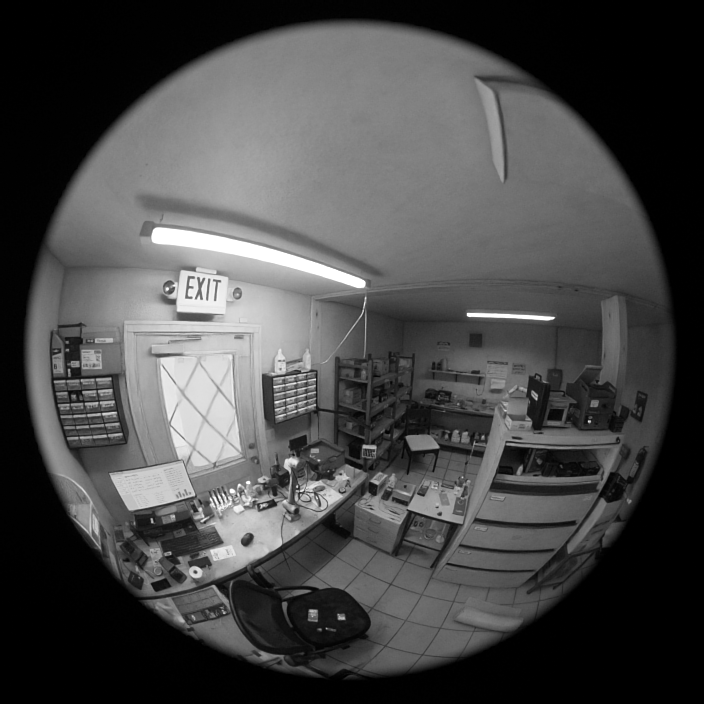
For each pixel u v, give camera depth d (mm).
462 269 936
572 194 156
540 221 340
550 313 1445
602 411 381
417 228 609
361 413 2575
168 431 872
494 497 692
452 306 2056
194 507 738
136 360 721
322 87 115
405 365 3164
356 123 206
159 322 822
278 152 271
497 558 551
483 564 597
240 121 155
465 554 707
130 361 665
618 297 348
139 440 658
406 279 1255
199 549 480
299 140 245
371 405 2203
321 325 2053
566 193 169
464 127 162
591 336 1708
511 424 715
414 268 1031
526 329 2629
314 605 444
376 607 581
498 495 681
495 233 514
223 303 1076
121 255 437
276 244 764
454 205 433
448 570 744
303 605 432
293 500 995
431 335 3766
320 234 698
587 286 558
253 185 371
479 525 708
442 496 1179
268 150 259
